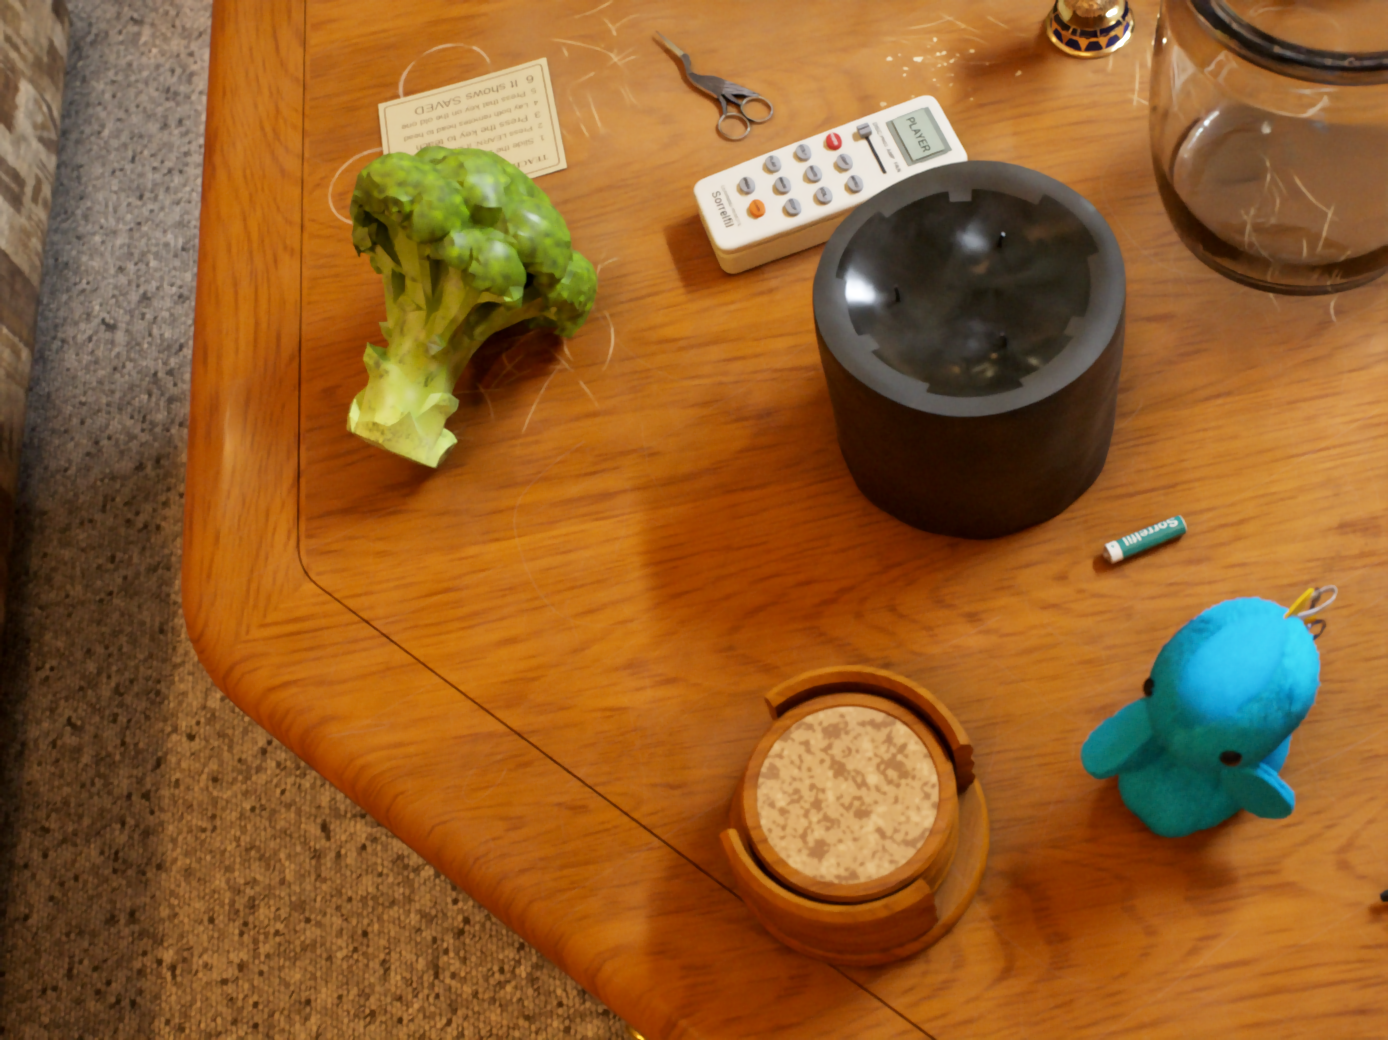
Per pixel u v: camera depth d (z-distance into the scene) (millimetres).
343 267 1007
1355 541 802
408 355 876
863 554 847
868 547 849
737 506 875
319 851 1332
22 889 1362
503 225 851
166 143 1767
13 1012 1310
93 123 1804
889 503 841
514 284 853
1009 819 766
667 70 1039
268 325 995
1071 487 820
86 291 1681
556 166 1014
